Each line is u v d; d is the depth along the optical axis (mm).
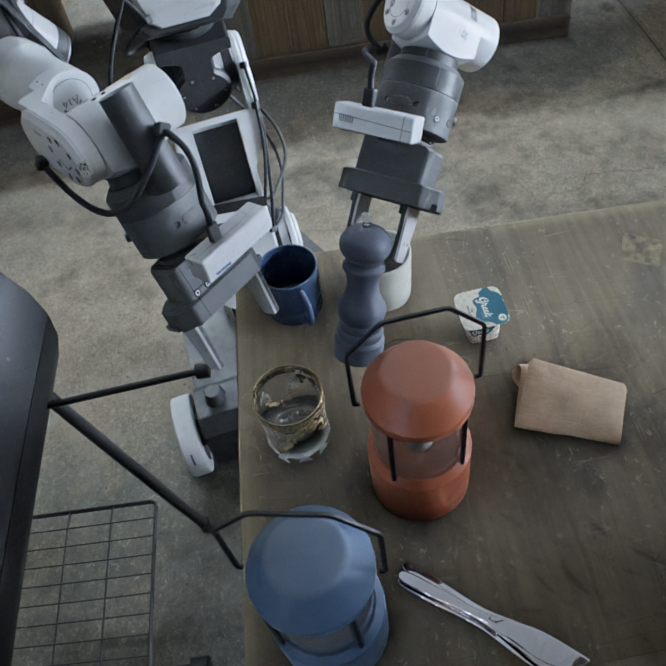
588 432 822
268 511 492
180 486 1724
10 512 854
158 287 2157
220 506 1679
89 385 1949
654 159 2283
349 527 578
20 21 716
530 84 2614
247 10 2601
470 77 2682
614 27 2813
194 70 1164
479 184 2292
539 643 678
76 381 1963
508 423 859
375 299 783
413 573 746
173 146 2607
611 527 763
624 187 2214
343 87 2727
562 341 926
